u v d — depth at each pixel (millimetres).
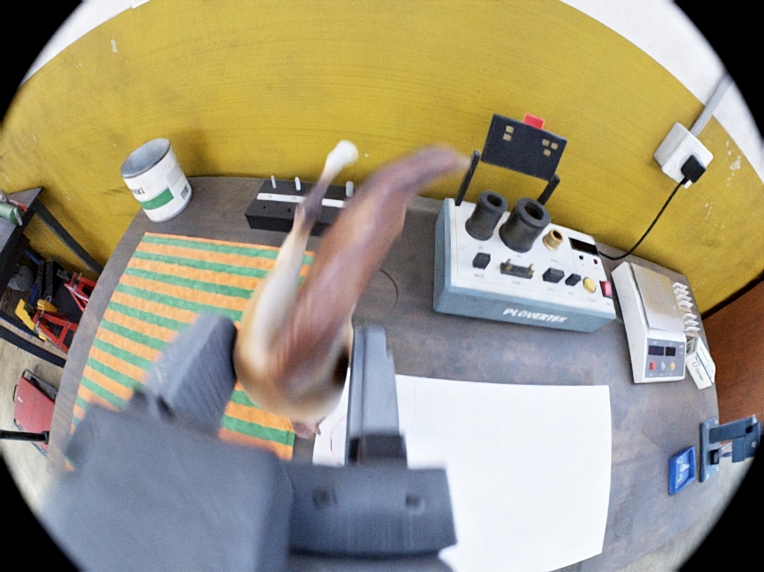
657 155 268
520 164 287
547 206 447
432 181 85
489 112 322
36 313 632
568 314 312
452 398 306
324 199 395
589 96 252
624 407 303
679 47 120
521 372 327
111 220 634
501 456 274
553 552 204
